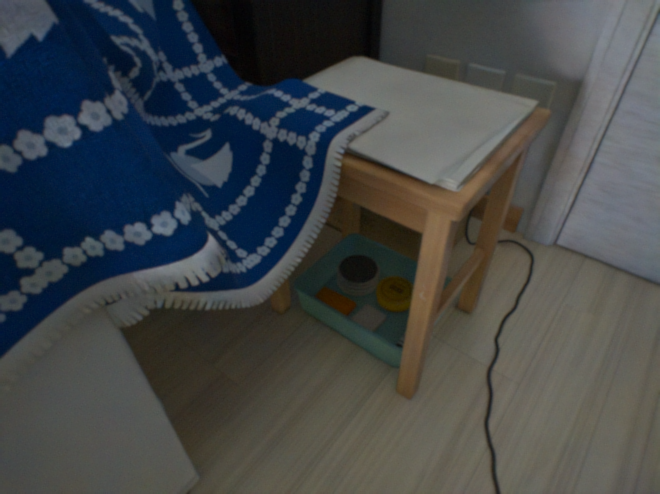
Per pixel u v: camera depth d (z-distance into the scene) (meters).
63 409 0.360
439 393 0.743
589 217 0.935
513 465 0.654
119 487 0.461
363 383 0.759
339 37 0.896
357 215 0.952
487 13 0.847
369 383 0.759
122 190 0.249
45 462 0.368
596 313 0.870
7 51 0.198
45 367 0.330
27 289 0.274
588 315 0.867
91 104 0.223
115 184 0.246
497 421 0.705
